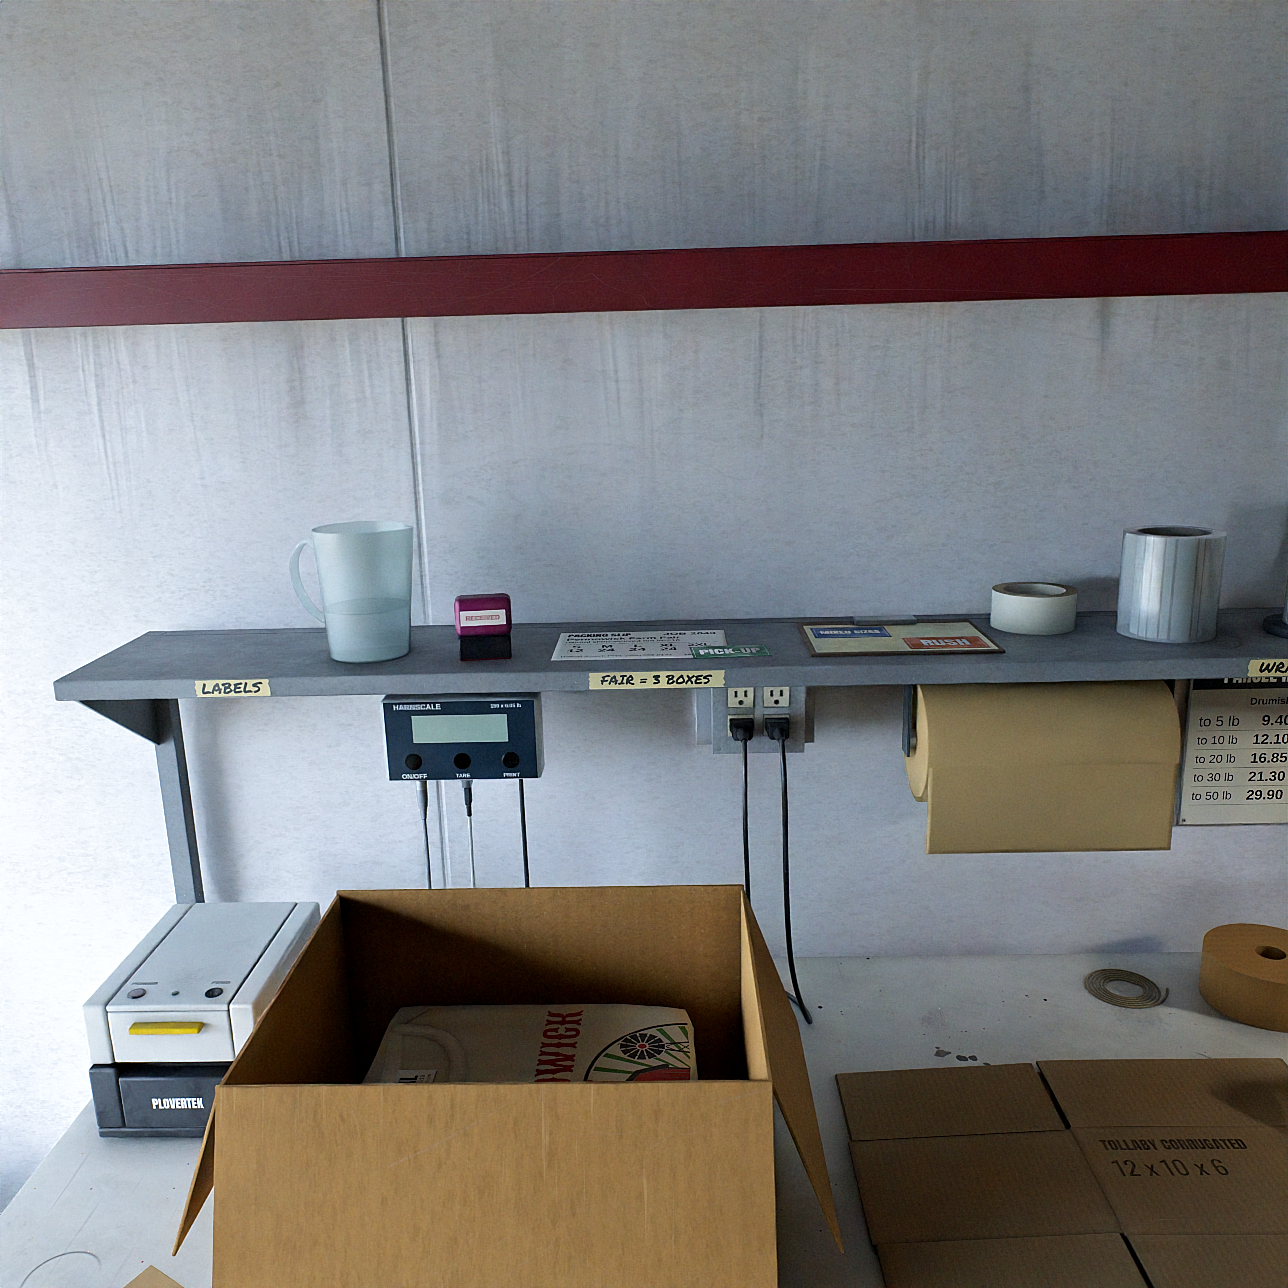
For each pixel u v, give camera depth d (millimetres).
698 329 1488
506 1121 914
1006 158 1428
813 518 1546
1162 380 1490
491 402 1517
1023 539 1546
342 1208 911
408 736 1425
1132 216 1441
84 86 1431
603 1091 914
